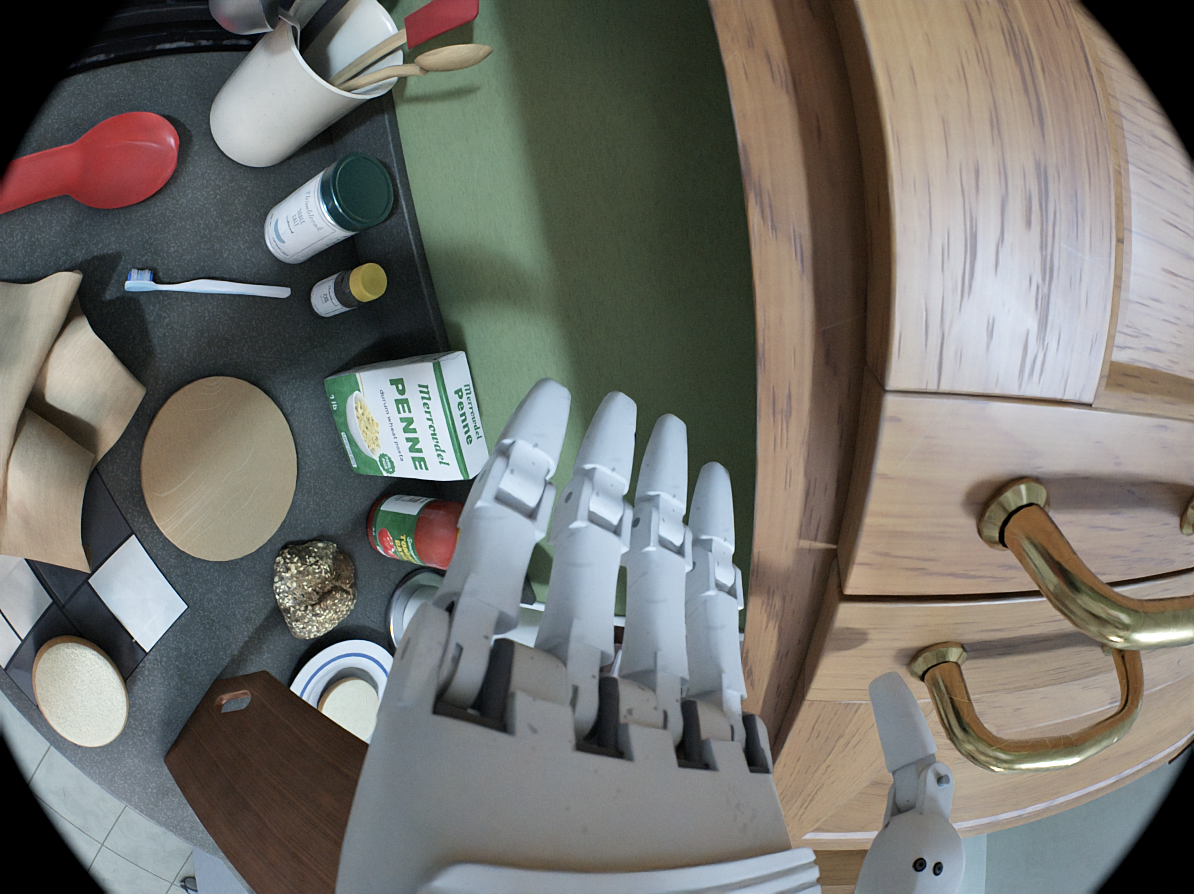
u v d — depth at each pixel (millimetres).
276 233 317
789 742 149
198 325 272
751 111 66
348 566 442
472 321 476
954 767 134
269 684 271
